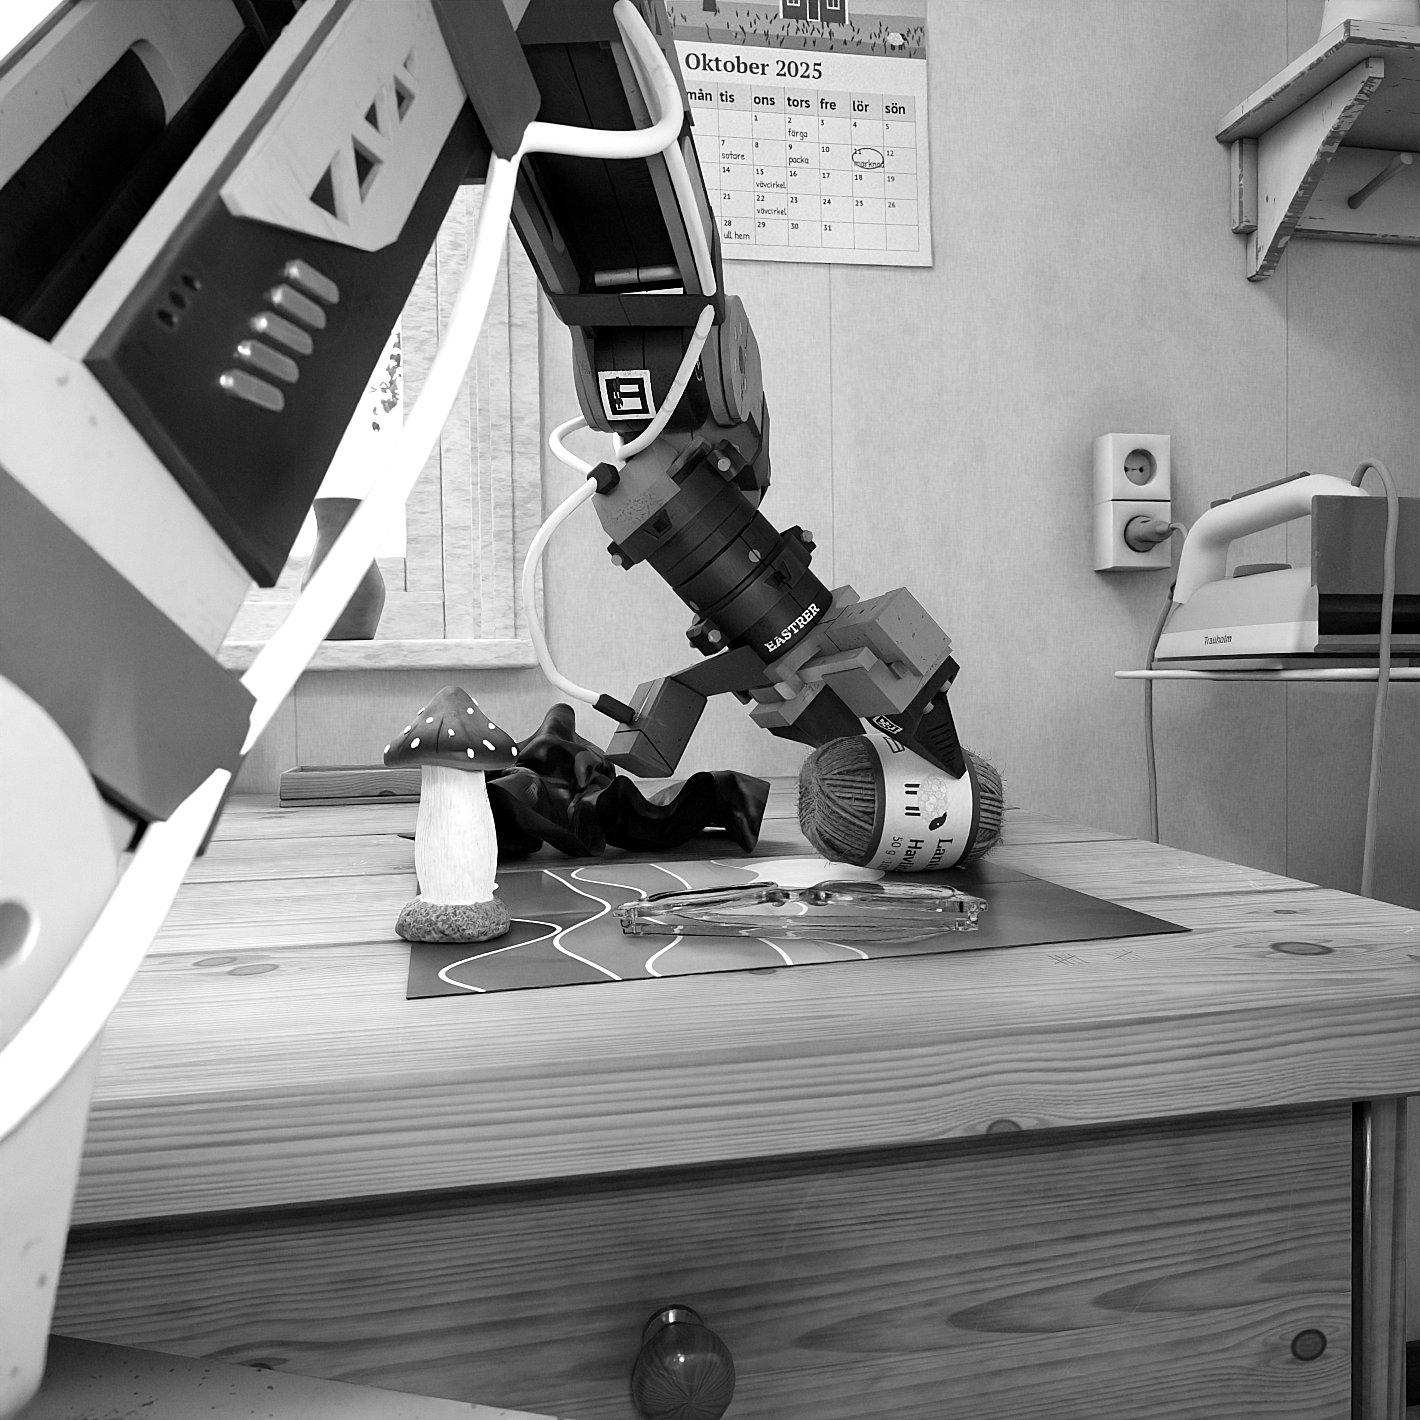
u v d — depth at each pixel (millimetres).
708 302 411
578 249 432
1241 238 1163
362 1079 273
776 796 887
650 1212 361
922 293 1098
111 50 189
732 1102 288
